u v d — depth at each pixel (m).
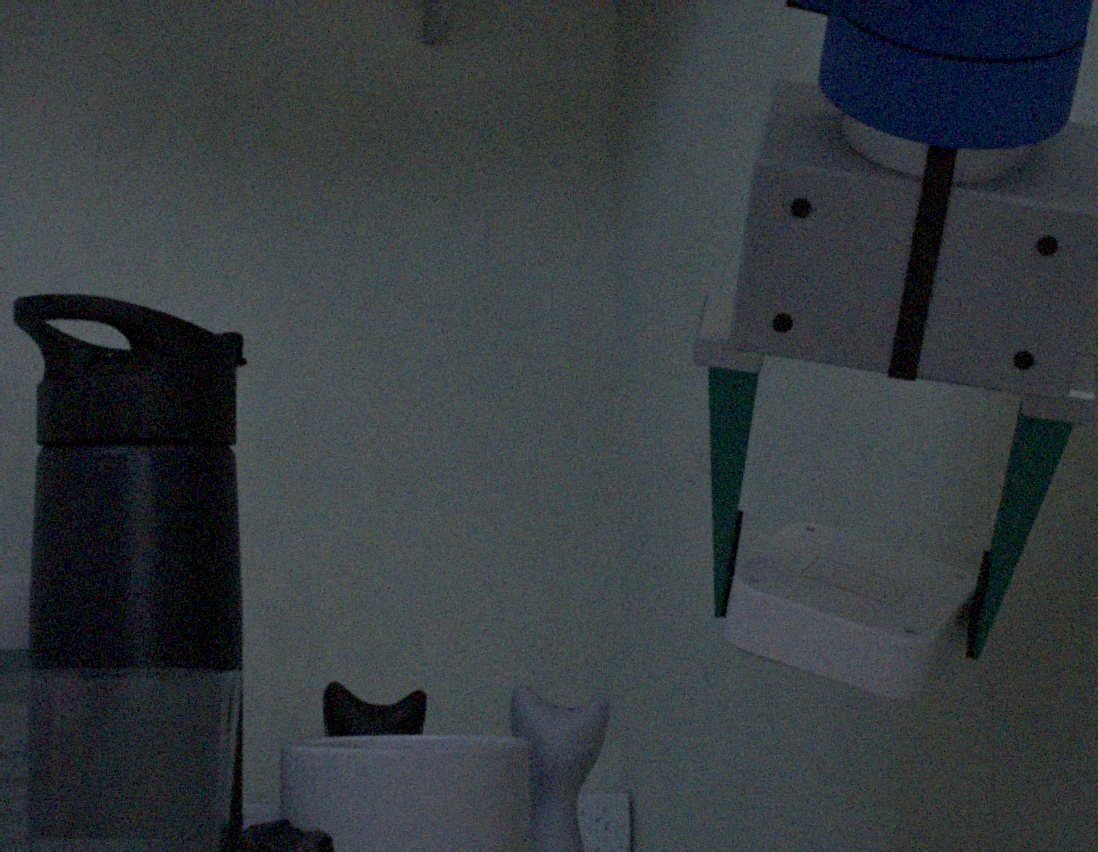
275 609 1.203
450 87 1.250
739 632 0.927
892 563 0.958
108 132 1.183
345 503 1.218
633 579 1.258
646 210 1.254
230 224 1.203
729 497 0.916
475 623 1.241
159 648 0.945
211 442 0.969
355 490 1.221
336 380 1.220
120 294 1.182
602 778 1.262
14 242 1.164
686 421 1.215
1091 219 0.825
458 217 1.248
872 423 1.075
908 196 0.830
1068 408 0.876
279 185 1.214
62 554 0.952
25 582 1.043
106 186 1.182
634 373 1.261
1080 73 0.956
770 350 0.862
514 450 1.253
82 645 0.945
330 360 1.219
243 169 1.207
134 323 0.948
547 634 1.255
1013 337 0.848
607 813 1.245
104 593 0.944
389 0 1.240
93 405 0.951
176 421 0.954
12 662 1.036
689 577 1.209
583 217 1.274
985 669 1.002
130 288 1.184
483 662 1.241
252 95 1.211
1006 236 0.831
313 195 1.220
